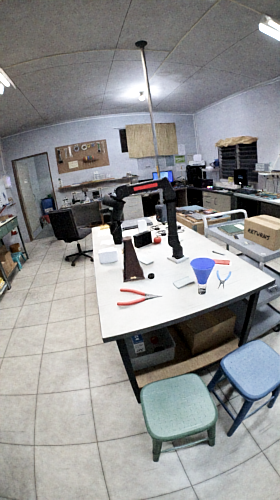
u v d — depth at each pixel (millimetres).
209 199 3688
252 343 799
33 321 1747
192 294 802
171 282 909
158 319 690
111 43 1323
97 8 775
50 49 1191
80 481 458
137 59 1720
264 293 1097
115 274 1043
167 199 961
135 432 766
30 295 2210
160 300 794
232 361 735
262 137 2705
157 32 1195
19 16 609
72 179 4245
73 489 403
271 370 631
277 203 2168
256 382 602
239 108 2943
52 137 3800
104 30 1089
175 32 1193
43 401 941
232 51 1454
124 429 787
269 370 635
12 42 879
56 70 1631
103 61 1667
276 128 2360
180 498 361
